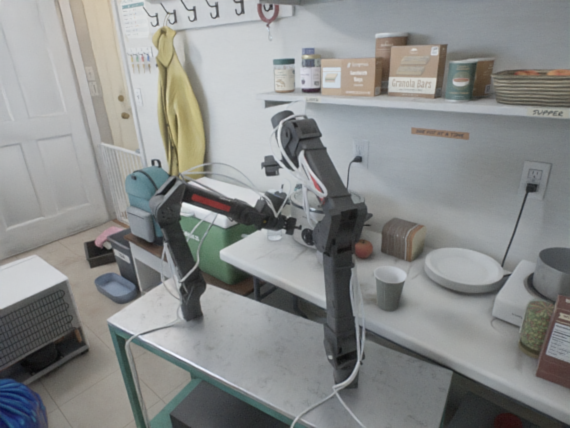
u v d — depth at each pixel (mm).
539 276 999
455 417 1284
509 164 1186
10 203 2981
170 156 2168
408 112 1345
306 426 822
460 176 1297
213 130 2112
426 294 1161
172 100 2043
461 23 1148
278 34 1608
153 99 2415
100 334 2168
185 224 1807
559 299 807
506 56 1099
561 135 1074
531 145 1130
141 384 1825
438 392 870
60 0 2941
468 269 1224
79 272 2808
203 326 1117
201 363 985
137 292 2536
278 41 1620
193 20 1875
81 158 3297
